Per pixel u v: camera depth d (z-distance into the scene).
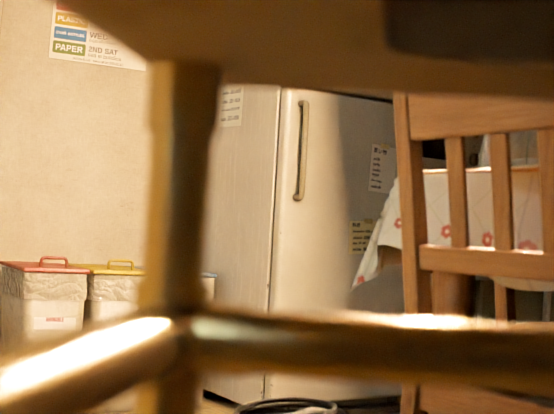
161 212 0.400
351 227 2.700
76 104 2.907
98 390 0.268
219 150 2.925
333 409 1.258
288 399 1.320
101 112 2.955
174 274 0.399
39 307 2.470
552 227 1.018
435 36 0.359
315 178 2.628
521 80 0.393
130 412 2.618
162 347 0.343
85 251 2.931
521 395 1.367
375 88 0.445
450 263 1.183
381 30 0.317
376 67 0.389
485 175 1.309
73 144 2.904
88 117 2.931
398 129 1.246
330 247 2.659
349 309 2.700
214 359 0.394
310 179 2.618
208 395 2.980
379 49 0.351
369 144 2.734
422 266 1.236
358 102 2.711
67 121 2.892
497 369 0.375
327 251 2.654
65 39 2.880
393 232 1.430
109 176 2.974
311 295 2.624
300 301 2.604
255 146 2.720
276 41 0.348
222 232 2.871
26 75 2.813
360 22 0.307
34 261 2.836
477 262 1.136
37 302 2.466
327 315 0.399
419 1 0.359
